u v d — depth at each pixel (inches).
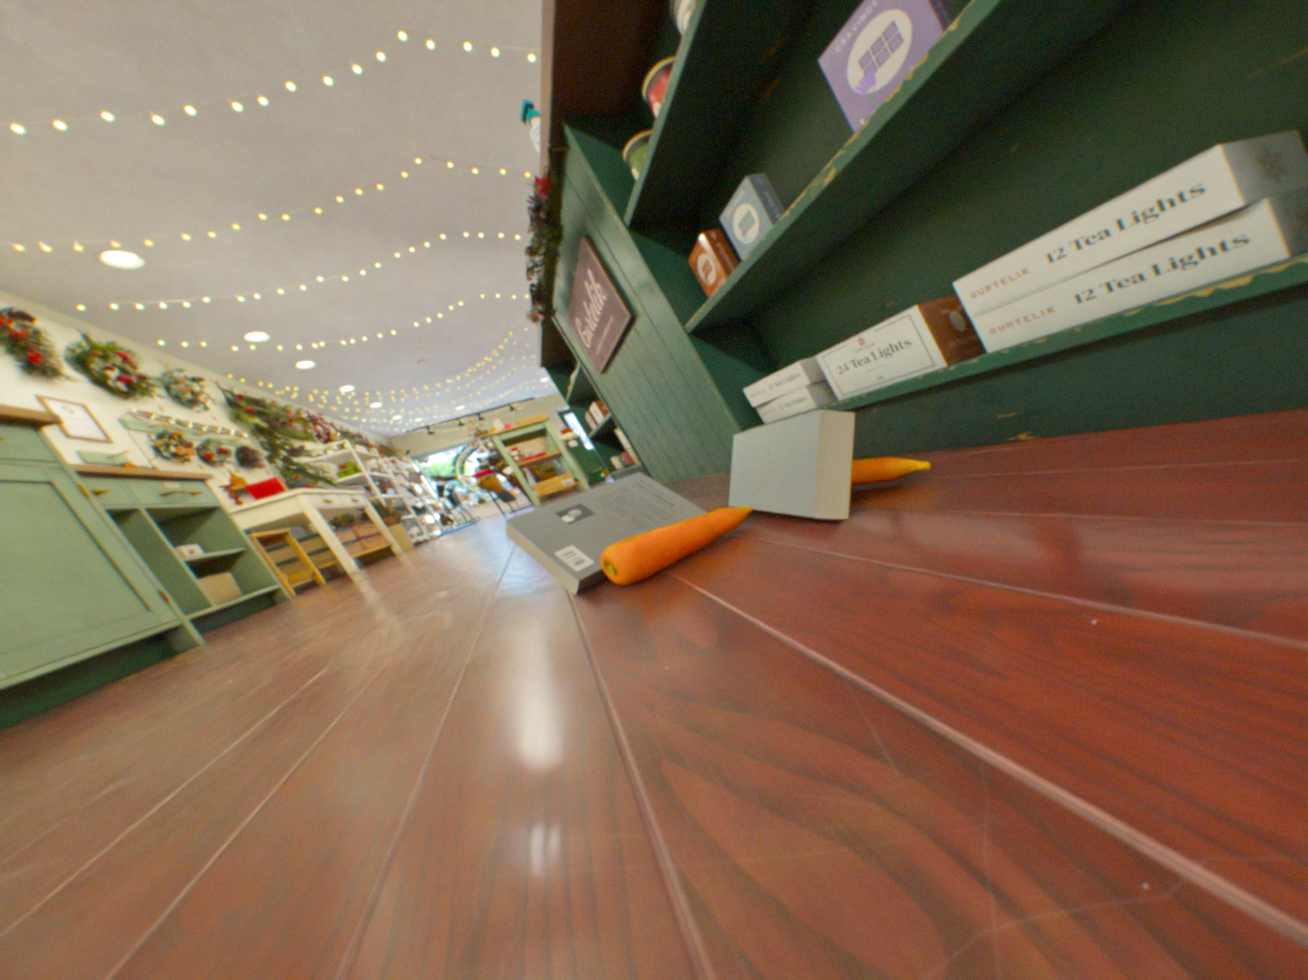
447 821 5.58
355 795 6.90
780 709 5.58
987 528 8.96
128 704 23.05
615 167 29.51
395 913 4.45
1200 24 10.86
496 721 7.77
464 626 15.50
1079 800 3.39
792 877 3.53
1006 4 10.11
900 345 18.00
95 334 100.52
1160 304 10.41
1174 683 4.10
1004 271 13.64
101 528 43.26
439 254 118.14
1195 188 9.67
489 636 13.22
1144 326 10.87
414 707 9.67
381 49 64.95
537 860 4.52
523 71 75.50
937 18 12.85
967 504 10.76
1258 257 9.58
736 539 14.90
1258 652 4.13
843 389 22.07
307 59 63.07
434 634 15.81
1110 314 12.04
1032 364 13.67
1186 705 3.85
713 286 28.04
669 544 13.85
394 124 77.24
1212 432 10.08
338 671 15.12
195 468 104.90
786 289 27.37
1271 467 7.55
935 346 16.76
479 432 219.99
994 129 15.14
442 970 3.72
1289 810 2.91
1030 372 13.84
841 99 15.76
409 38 64.74
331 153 78.72
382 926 4.35
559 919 3.82
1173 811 3.11
